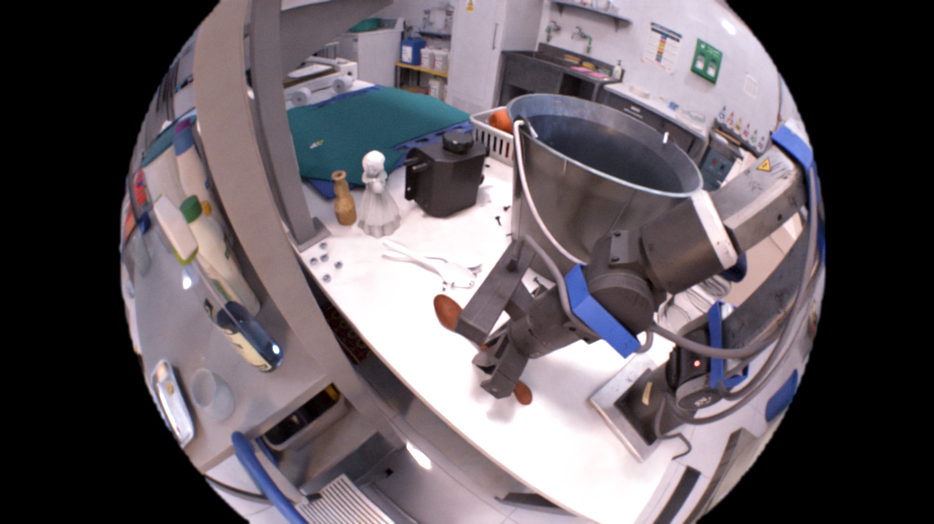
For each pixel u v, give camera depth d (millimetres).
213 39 76
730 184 150
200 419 232
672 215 174
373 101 989
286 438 536
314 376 338
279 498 171
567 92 2268
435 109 955
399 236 537
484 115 787
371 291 447
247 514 471
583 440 315
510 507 835
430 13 2978
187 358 291
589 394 362
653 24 1679
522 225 474
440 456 973
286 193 414
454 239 546
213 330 343
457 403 344
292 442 455
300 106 948
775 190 107
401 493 840
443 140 513
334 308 1143
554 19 2257
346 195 513
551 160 337
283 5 226
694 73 1693
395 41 3218
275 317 387
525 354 294
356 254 496
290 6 236
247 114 131
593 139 550
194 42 2020
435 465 944
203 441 207
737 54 1223
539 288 363
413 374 364
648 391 300
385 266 485
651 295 187
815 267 98
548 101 503
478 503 843
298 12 263
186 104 2486
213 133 117
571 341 256
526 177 405
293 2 234
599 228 368
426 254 488
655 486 253
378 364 1036
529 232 462
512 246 324
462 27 2315
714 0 953
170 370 243
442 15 2991
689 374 237
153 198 388
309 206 572
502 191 670
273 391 309
